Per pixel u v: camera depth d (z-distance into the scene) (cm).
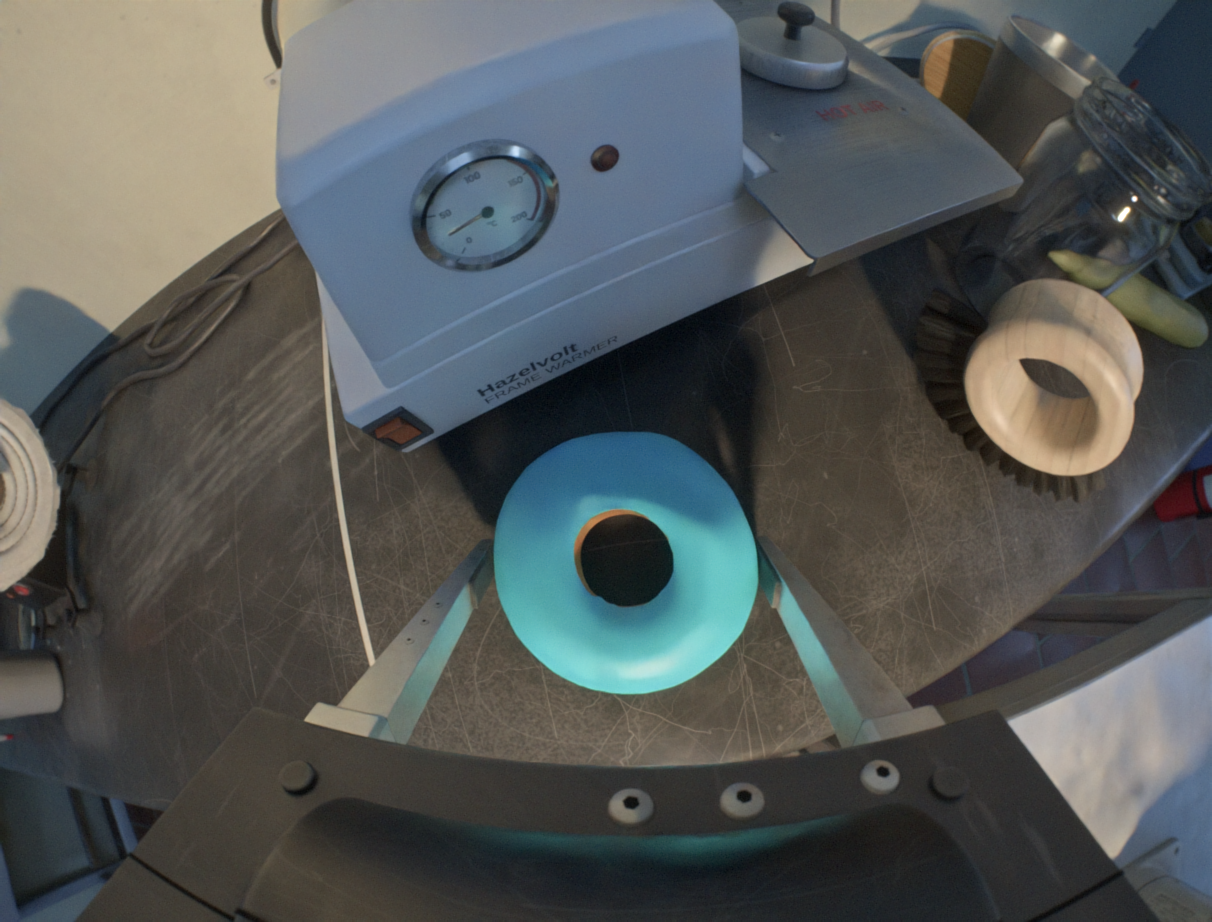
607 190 10.8
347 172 7.4
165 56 13.1
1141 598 20.1
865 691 8.0
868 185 11.2
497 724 16.8
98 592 21.2
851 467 17.8
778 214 11.2
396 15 8.7
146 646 19.6
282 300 24.8
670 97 8.7
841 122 12.1
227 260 26.4
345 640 18.5
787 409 18.9
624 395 20.0
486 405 18.4
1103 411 8.7
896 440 17.8
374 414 15.1
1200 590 14.7
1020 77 12.3
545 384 20.6
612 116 8.8
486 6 8.0
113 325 28.3
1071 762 11.6
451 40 7.5
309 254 8.8
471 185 9.0
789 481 18.0
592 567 18.1
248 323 24.8
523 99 7.6
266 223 27.7
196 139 19.3
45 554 18.1
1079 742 11.8
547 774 5.4
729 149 10.9
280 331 24.0
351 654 18.2
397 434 16.7
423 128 7.4
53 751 17.9
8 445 13.4
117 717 18.4
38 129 11.1
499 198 9.6
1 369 22.4
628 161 10.2
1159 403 15.3
